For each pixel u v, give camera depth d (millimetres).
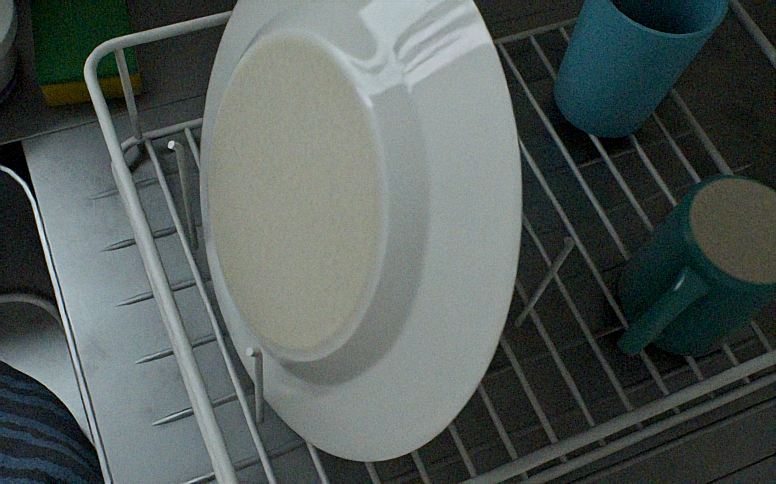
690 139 631
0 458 559
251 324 434
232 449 489
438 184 336
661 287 496
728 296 462
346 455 416
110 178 562
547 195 581
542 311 551
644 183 608
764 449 524
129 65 567
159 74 605
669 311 467
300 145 385
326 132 368
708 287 463
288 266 401
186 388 489
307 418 434
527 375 530
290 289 401
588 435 402
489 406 503
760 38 536
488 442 506
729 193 479
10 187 571
